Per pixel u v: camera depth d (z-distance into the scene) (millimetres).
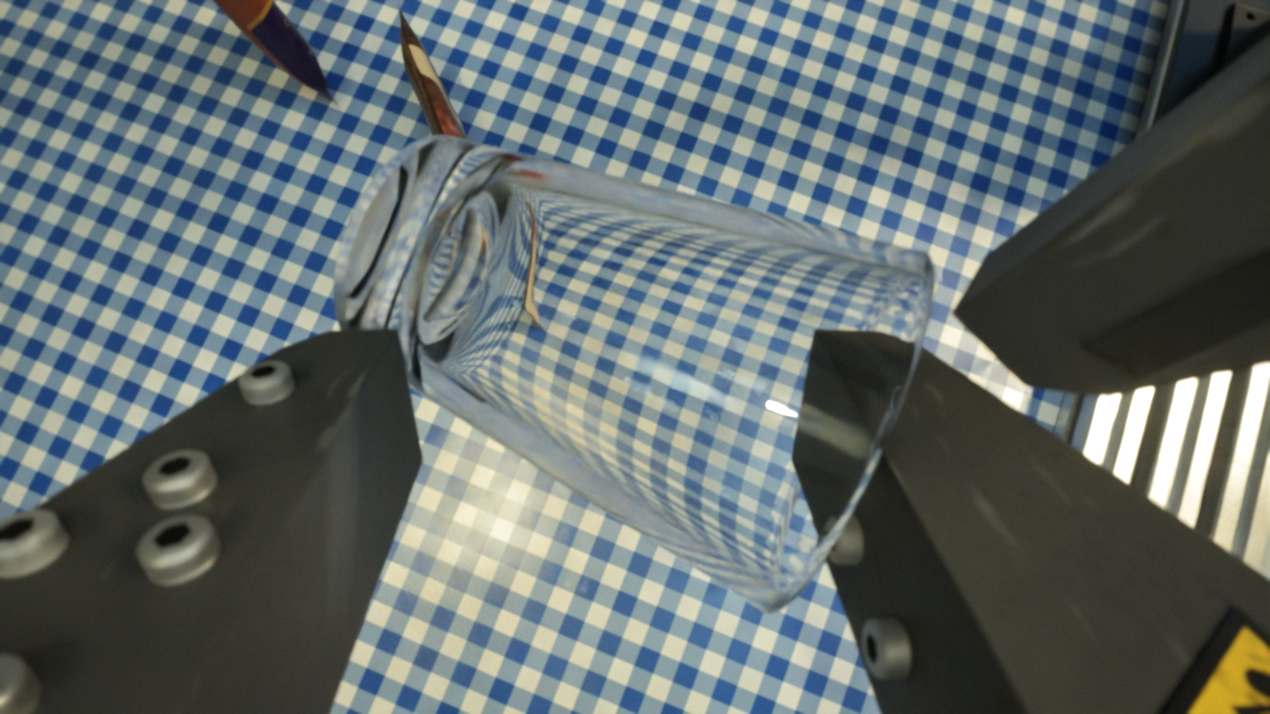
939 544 61
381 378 88
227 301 385
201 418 76
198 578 56
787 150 404
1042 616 54
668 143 404
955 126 407
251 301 385
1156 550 61
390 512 92
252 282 387
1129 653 51
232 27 417
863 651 70
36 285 386
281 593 61
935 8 422
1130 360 58
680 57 414
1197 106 59
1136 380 58
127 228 393
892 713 69
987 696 52
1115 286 57
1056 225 62
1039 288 60
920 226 396
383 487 89
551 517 365
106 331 382
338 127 405
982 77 414
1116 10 423
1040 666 50
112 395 375
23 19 418
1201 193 51
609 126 406
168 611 53
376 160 401
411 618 355
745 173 401
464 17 419
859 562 79
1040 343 62
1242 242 51
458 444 372
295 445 72
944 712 59
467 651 353
